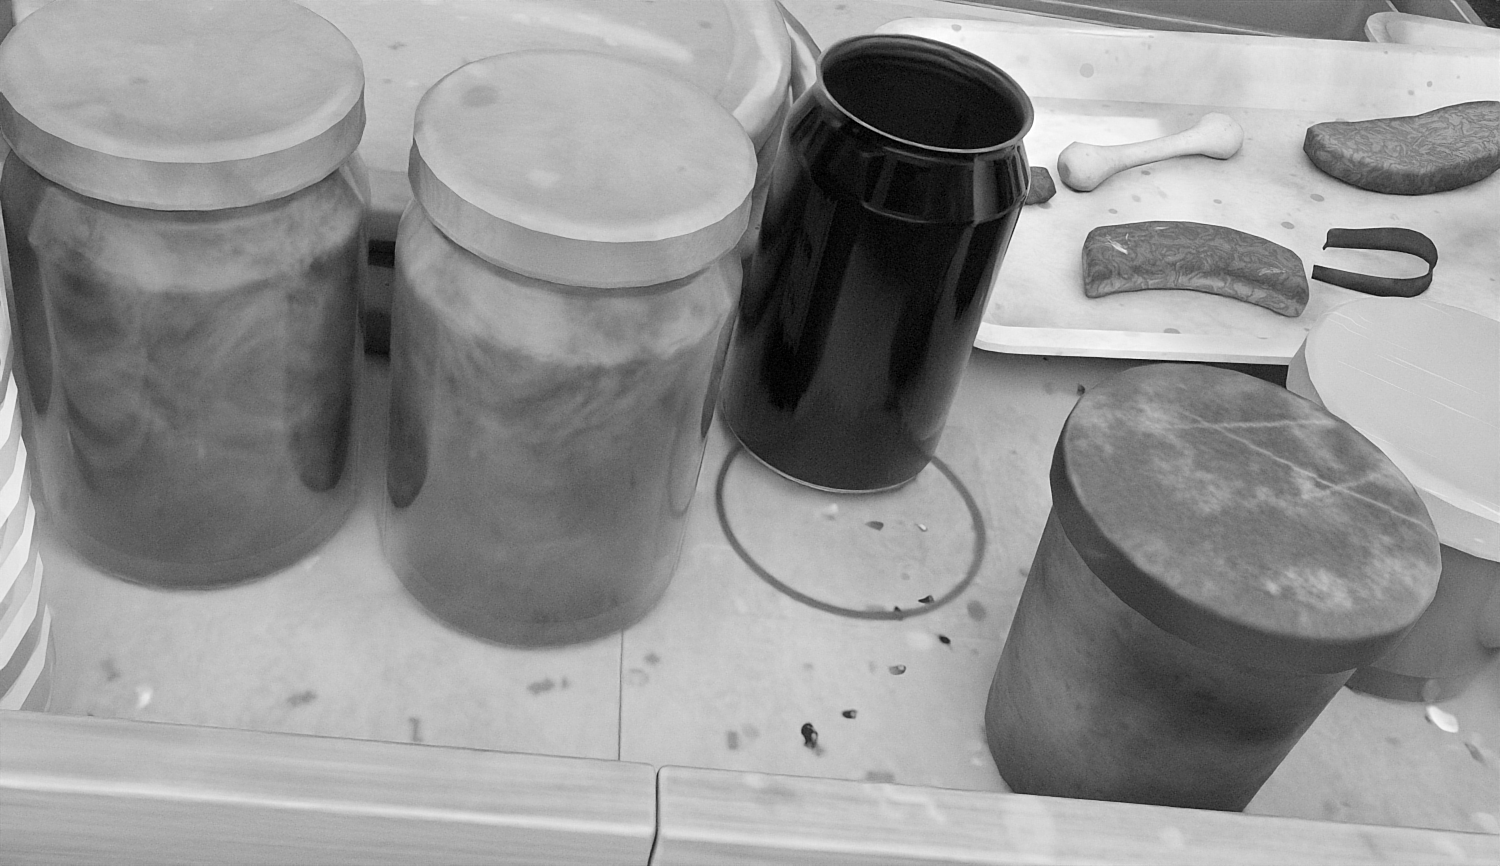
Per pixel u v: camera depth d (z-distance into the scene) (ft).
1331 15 3.367
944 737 1.283
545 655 1.276
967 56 1.363
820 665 1.318
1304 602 1.016
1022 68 2.117
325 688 1.215
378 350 1.508
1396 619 1.027
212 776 0.909
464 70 1.145
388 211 1.434
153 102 1.050
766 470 1.490
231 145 1.023
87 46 1.088
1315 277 1.817
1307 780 1.314
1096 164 1.908
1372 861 1.006
